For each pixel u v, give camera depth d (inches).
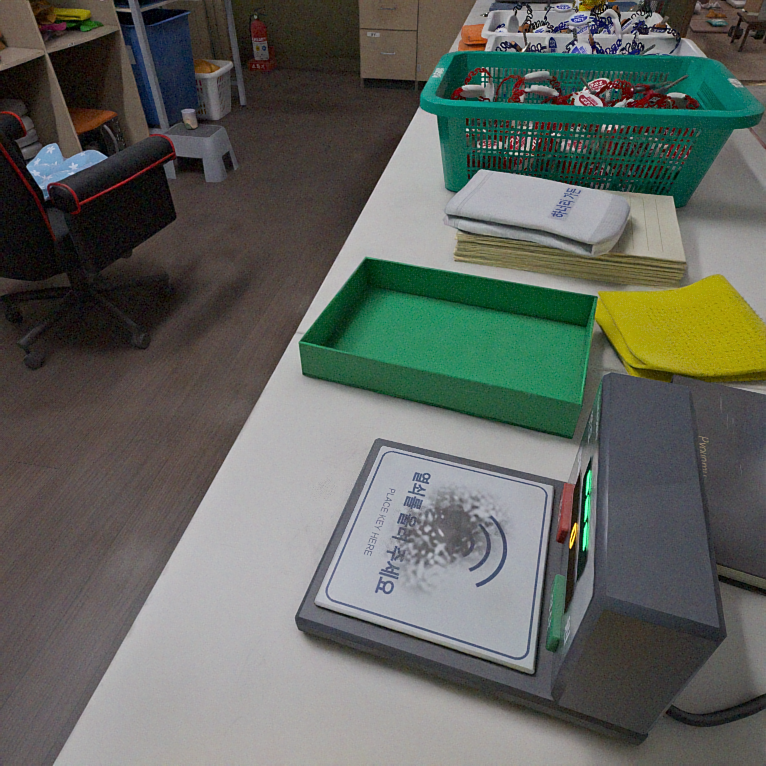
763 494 16.21
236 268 97.03
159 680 13.16
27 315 86.34
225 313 86.72
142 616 14.30
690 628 9.11
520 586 13.95
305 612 13.63
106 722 12.54
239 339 81.69
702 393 19.41
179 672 13.29
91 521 58.31
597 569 9.90
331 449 18.47
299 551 15.63
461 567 14.33
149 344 80.84
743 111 27.69
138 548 55.88
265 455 18.29
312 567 15.27
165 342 81.19
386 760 11.95
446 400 19.57
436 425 19.28
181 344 80.82
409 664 13.03
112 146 123.64
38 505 59.89
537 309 23.65
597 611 9.59
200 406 71.10
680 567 9.81
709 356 21.18
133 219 71.10
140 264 98.04
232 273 95.76
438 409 19.88
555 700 12.00
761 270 26.90
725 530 15.31
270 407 19.99
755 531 15.30
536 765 11.89
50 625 50.26
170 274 95.52
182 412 70.30
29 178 60.75
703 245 28.81
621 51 43.54
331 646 13.69
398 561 14.46
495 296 23.94
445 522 15.32
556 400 17.96
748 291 25.54
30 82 103.80
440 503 15.82
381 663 13.39
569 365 21.50
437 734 12.30
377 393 20.52
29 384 74.40
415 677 13.16
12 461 64.49
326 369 20.65
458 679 12.71
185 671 13.30
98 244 66.78
